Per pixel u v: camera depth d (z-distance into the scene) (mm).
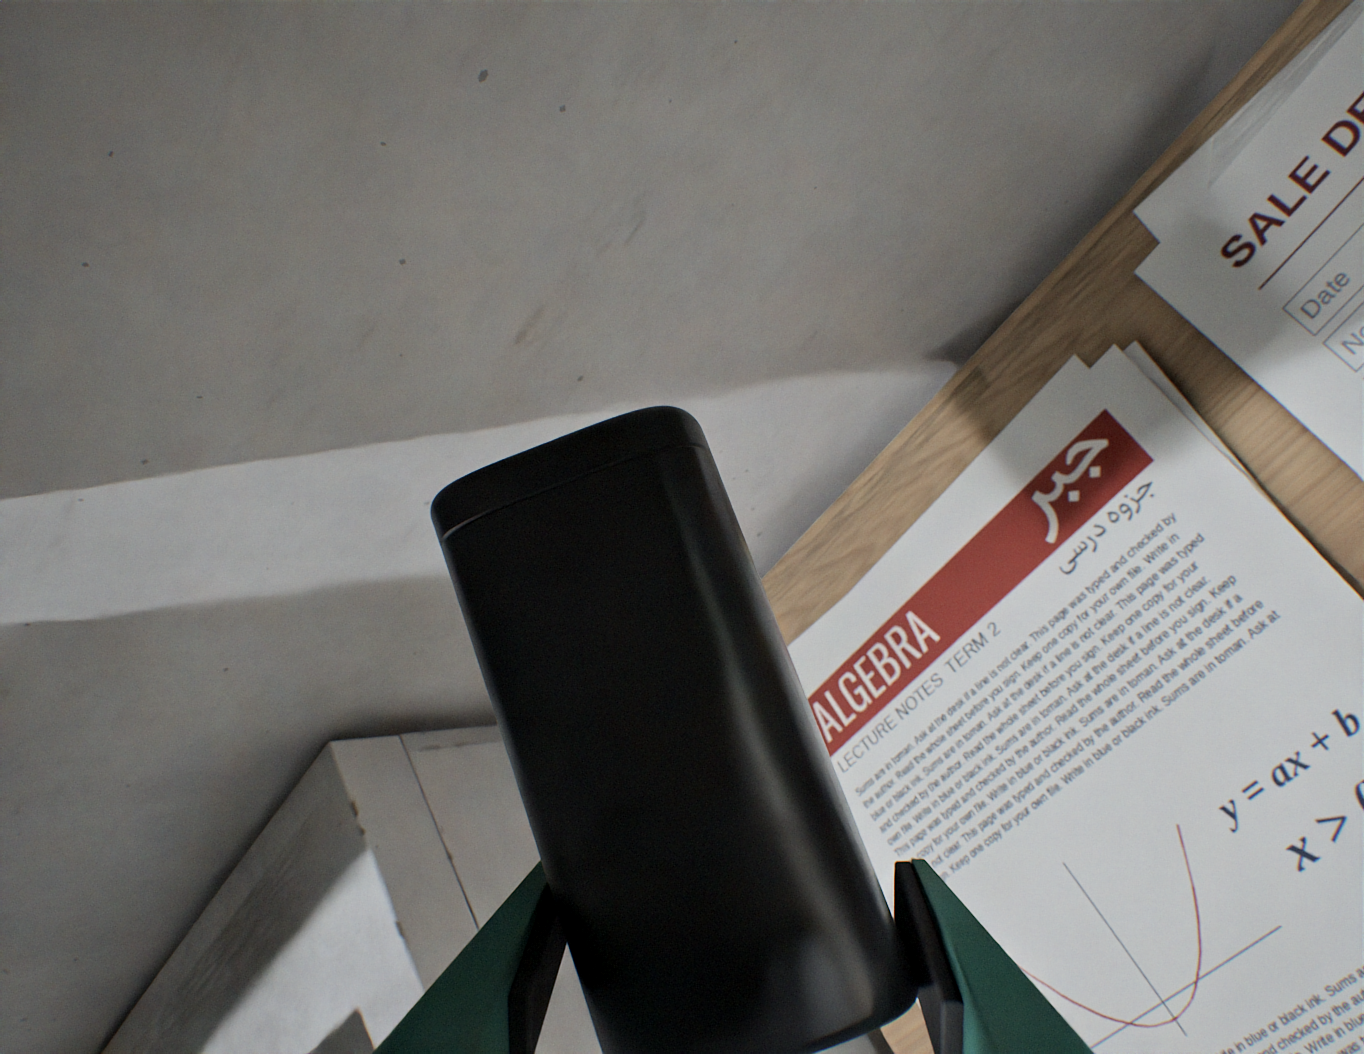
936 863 450
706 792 115
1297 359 372
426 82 270
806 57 317
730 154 331
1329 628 360
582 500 122
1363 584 359
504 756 511
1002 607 435
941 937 120
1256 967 370
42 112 235
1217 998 378
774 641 122
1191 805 386
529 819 121
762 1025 110
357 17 251
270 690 433
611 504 122
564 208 318
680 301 369
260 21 242
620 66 291
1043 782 422
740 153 333
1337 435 363
